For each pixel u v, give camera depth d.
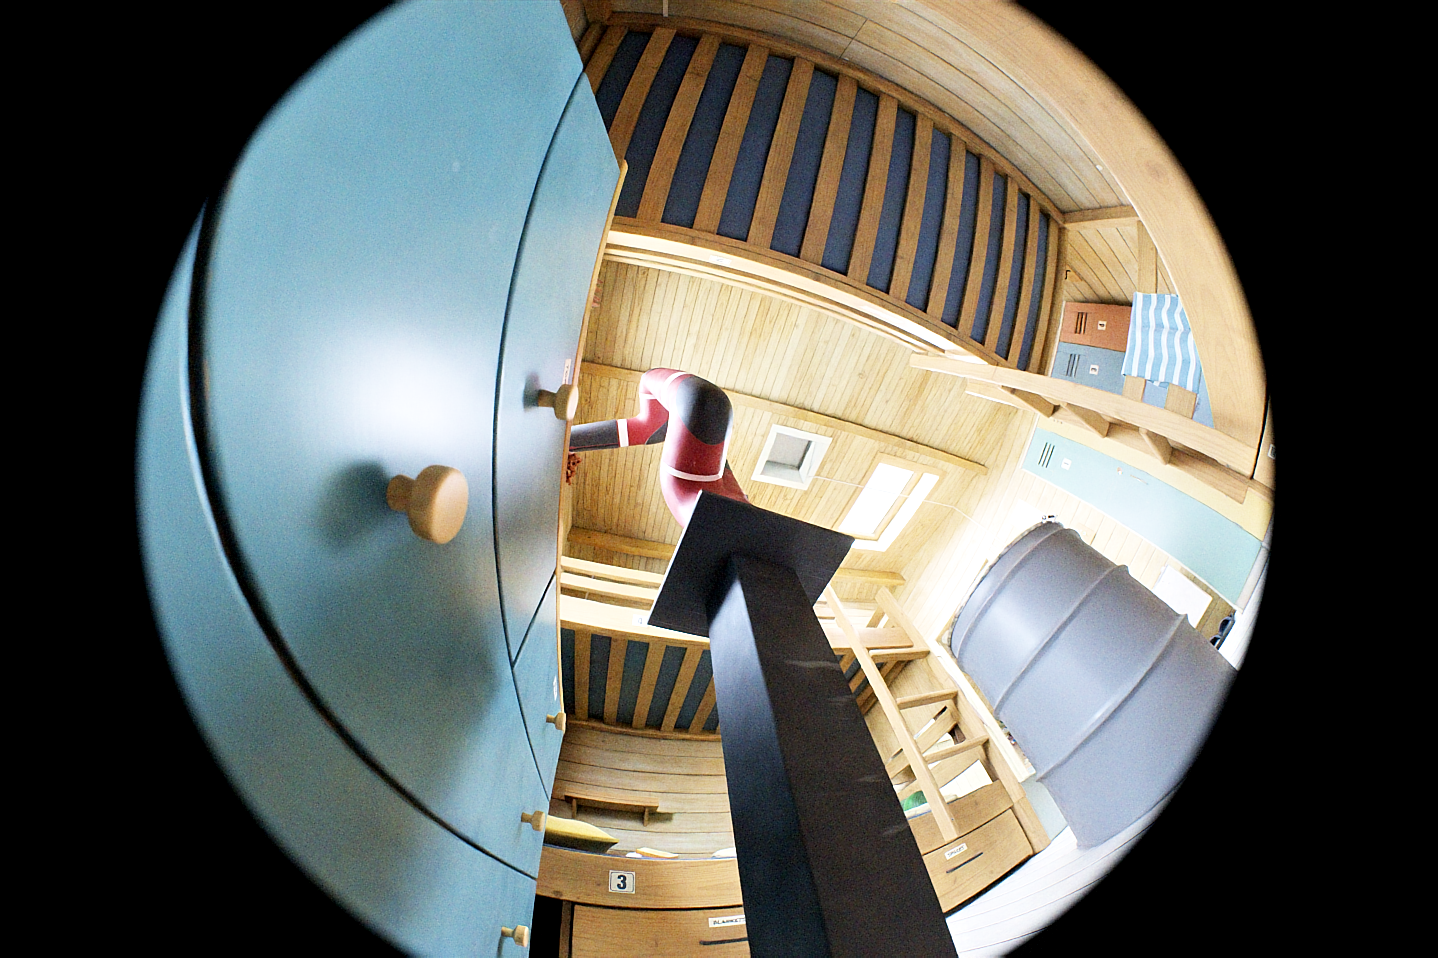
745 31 0.509
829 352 2.028
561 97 0.141
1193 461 0.337
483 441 0.229
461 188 0.111
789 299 1.212
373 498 0.117
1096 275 0.933
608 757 1.443
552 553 0.505
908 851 0.125
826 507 2.802
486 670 0.267
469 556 0.230
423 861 0.091
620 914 0.348
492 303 0.189
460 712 0.206
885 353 2.013
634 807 1.148
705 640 1.325
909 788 1.108
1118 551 1.164
